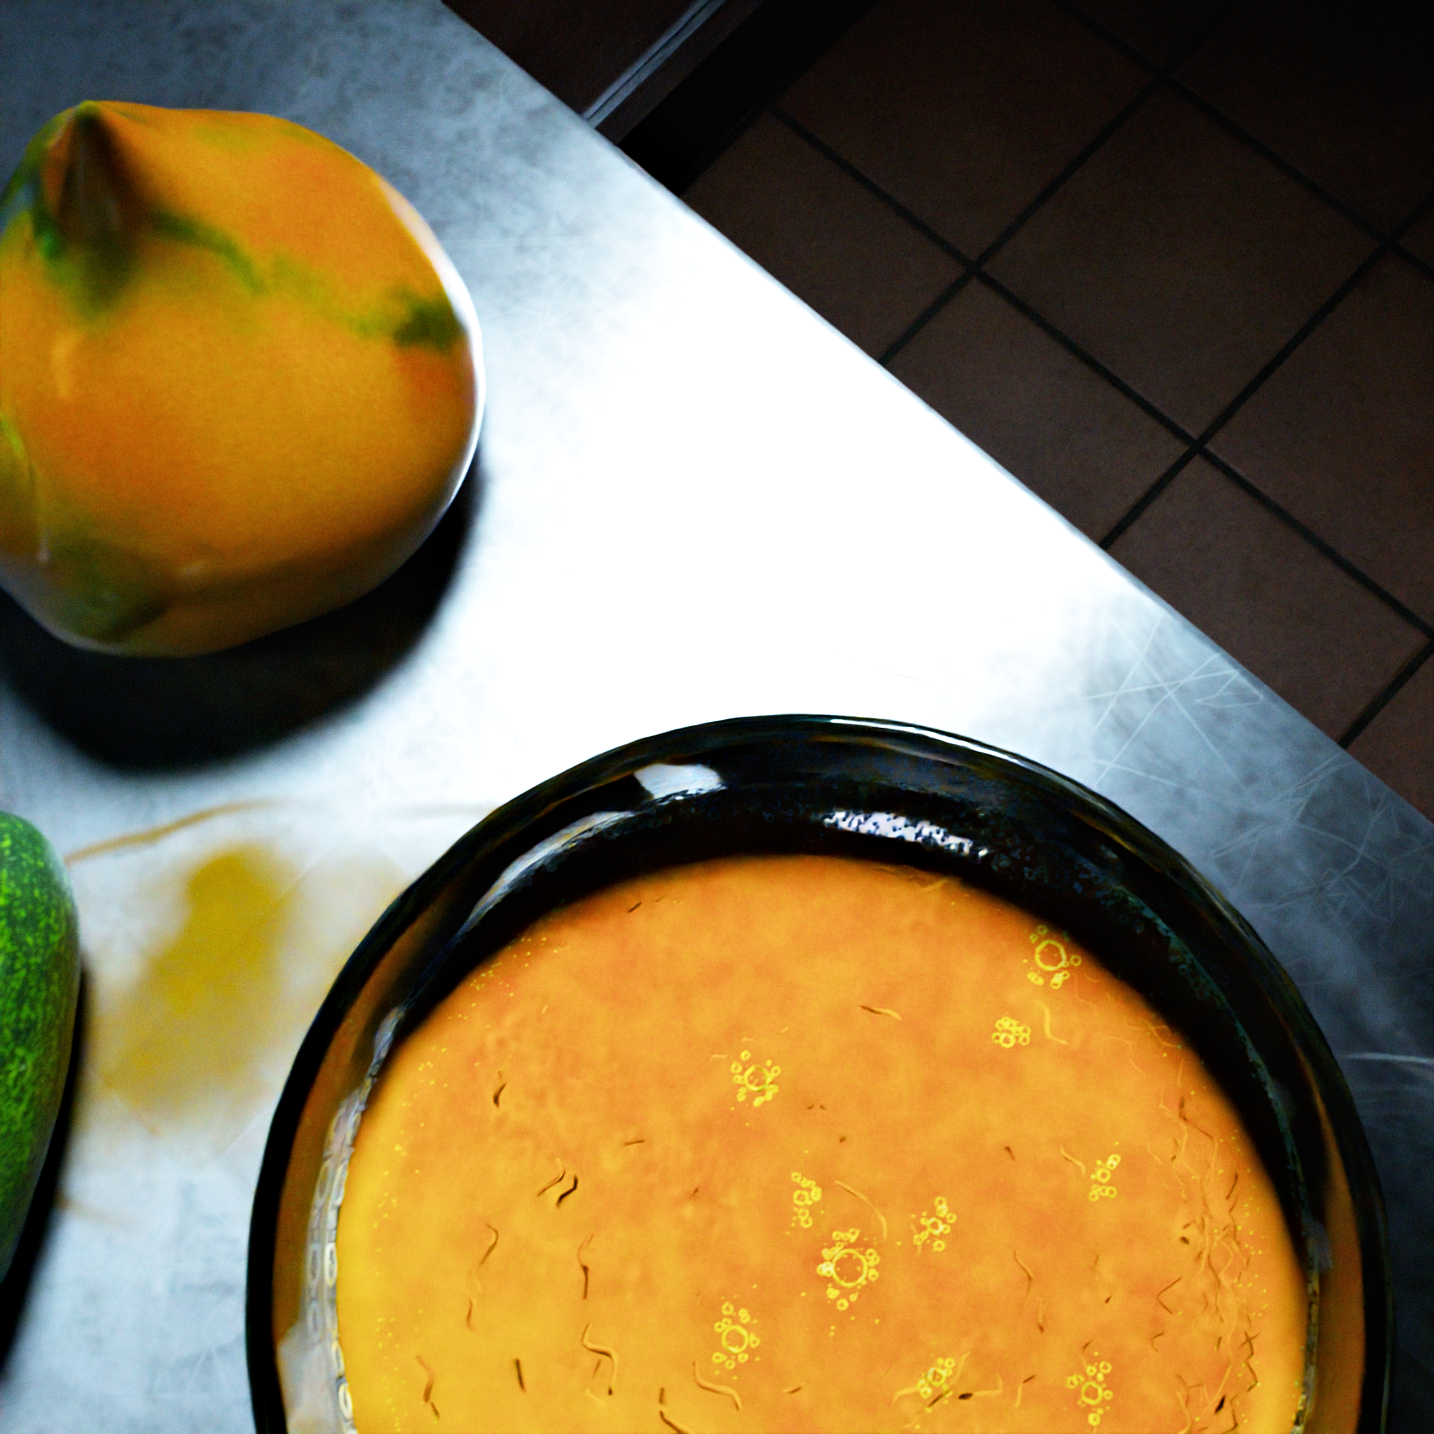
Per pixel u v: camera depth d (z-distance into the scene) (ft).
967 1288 0.415
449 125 0.884
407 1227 0.430
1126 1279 0.412
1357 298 3.800
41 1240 0.768
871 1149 0.425
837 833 0.444
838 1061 0.430
